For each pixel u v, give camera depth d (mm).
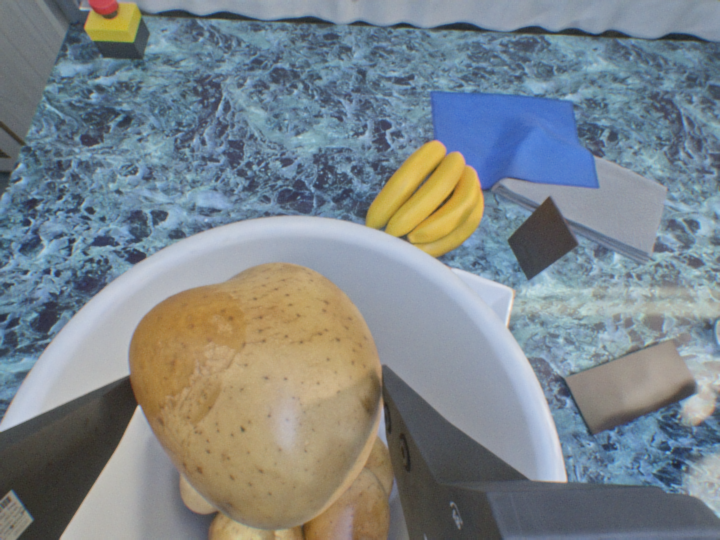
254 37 694
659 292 548
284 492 94
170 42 676
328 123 629
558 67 711
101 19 612
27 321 480
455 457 72
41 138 584
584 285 545
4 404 443
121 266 515
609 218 566
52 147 579
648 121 673
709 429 480
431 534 71
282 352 103
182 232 539
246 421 95
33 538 87
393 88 667
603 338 517
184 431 99
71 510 96
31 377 199
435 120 643
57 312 486
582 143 645
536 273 518
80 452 99
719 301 548
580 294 539
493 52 716
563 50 730
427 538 74
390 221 495
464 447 75
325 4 696
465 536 54
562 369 497
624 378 491
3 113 1146
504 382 224
